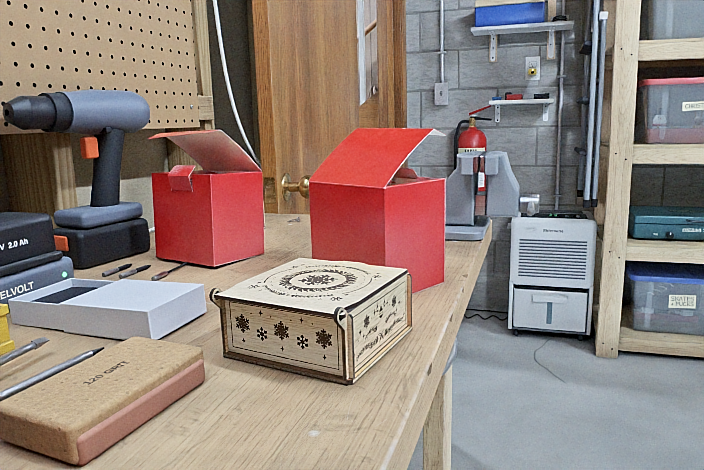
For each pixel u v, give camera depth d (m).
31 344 0.413
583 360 2.358
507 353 2.461
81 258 0.693
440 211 0.575
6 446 0.303
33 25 0.698
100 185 0.741
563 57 2.627
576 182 2.741
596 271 2.752
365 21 3.863
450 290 0.570
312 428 0.318
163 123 0.962
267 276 0.446
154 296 0.480
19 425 0.292
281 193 1.188
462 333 2.713
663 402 1.977
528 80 2.719
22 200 0.817
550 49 2.630
